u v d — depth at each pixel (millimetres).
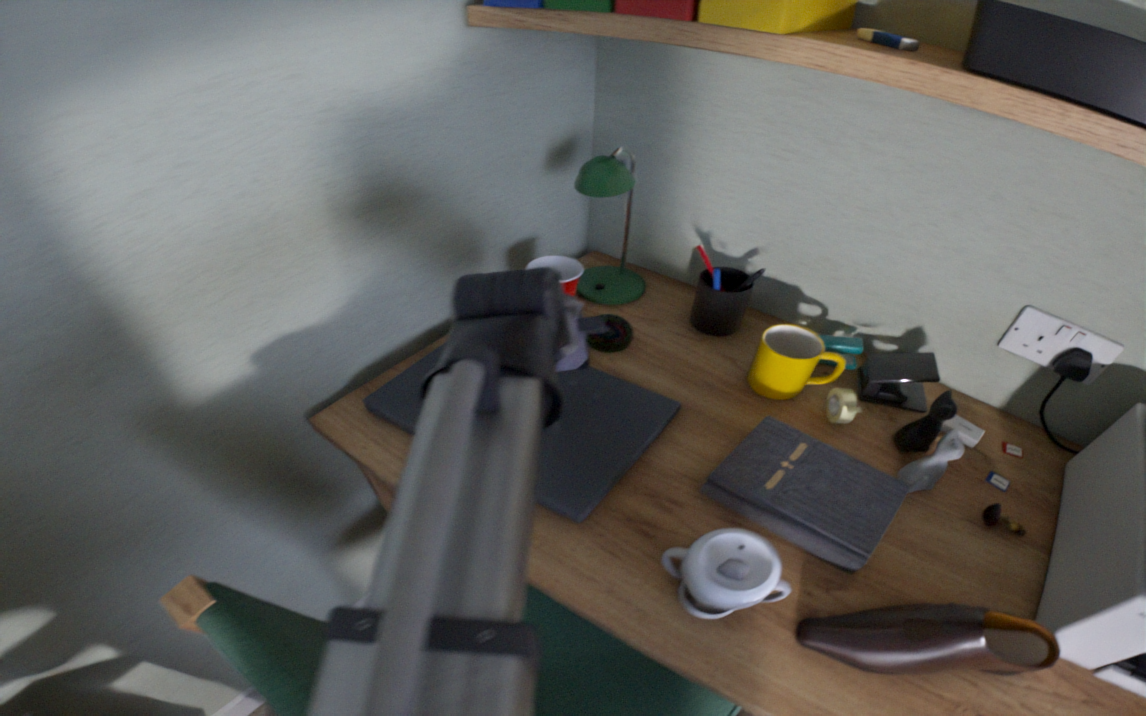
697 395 750
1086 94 282
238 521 703
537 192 849
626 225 874
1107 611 371
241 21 382
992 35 295
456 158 681
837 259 763
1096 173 475
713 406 734
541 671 671
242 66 409
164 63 356
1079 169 485
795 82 626
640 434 662
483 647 184
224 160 451
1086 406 643
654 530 586
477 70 618
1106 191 479
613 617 507
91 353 437
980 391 744
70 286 393
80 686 564
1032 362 663
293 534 814
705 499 619
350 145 551
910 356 731
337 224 598
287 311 607
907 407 728
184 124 401
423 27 524
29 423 410
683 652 478
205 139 425
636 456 648
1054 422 690
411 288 752
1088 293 560
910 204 644
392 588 170
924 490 624
